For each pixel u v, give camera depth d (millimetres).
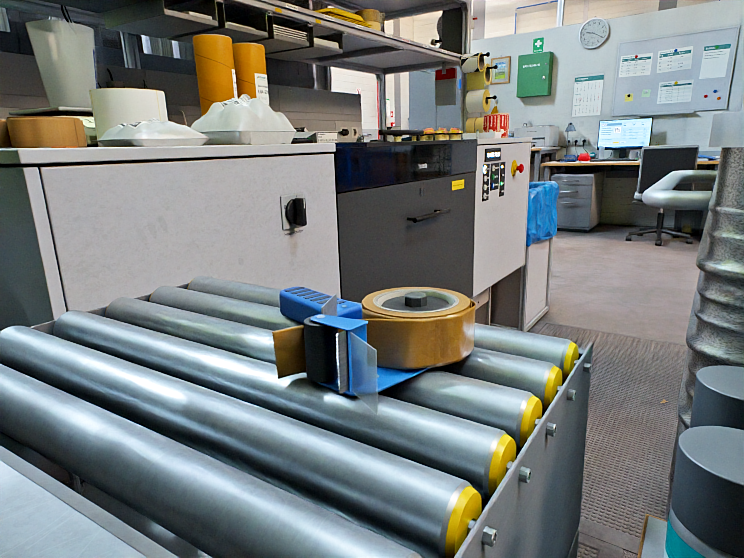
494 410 417
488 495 357
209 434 406
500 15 8647
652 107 5531
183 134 878
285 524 288
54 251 714
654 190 613
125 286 805
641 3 7557
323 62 2783
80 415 413
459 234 1854
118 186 778
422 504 307
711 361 513
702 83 5258
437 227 1698
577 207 5485
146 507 340
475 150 1877
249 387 476
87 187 740
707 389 388
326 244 1213
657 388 2090
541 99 6132
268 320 647
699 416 398
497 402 420
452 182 1753
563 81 5959
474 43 6421
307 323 435
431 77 6366
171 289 773
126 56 1923
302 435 372
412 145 1491
